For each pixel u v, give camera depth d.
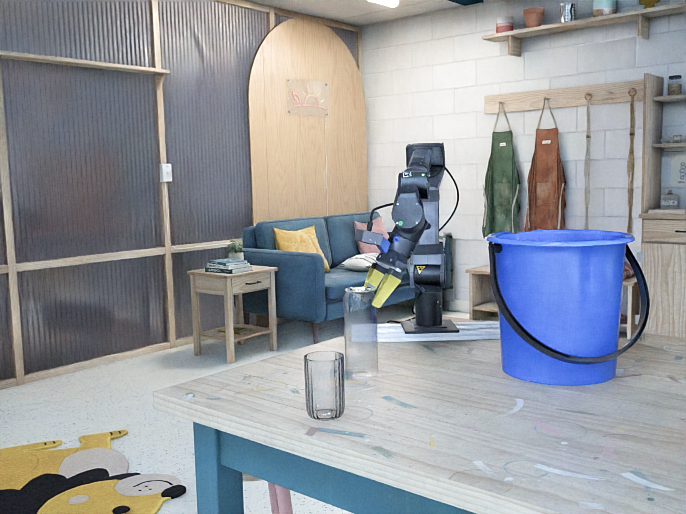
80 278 8.575
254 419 1.165
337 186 6.034
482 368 1.433
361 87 6.209
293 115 5.588
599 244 1.248
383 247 1.380
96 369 4.404
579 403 1.204
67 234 4.424
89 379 4.185
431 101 5.886
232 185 7.585
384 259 1.399
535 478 0.916
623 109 4.901
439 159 1.612
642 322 1.333
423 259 1.695
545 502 0.849
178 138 8.099
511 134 5.396
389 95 6.153
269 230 5.092
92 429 3.340
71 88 8.685
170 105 8.133
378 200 6.344
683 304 4.455
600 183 5.053
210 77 7.639
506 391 1.279
